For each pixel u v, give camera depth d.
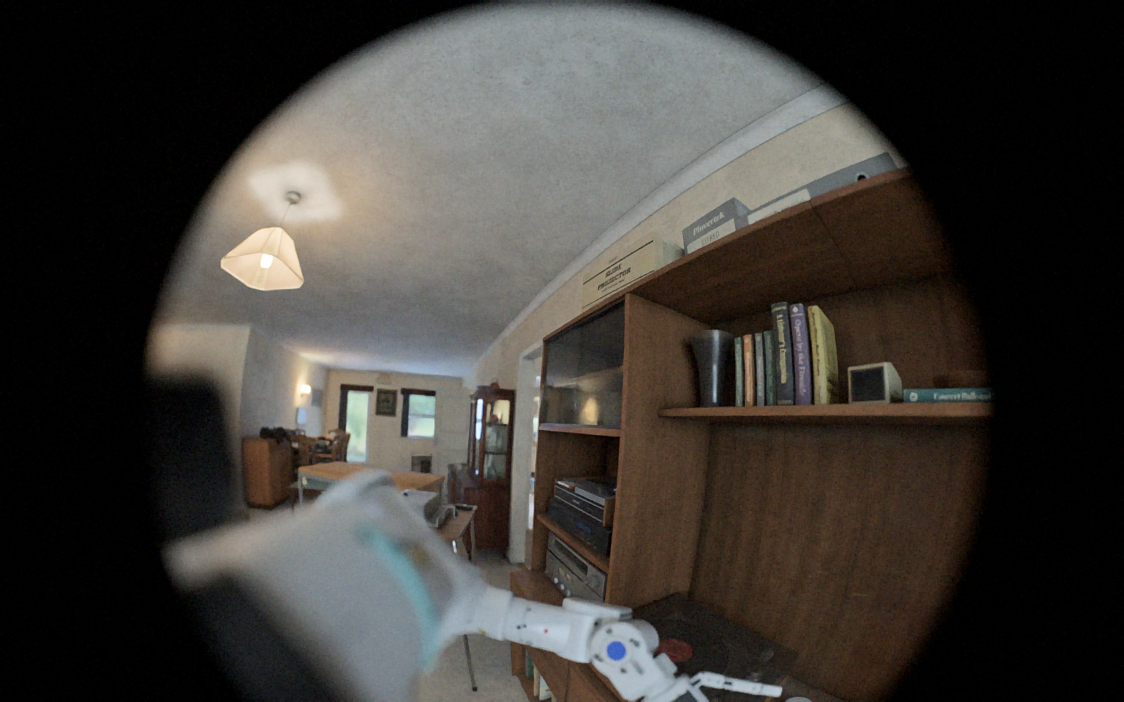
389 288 2.112
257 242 0.661
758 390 0.578
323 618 0.055
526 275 2.020
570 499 1.035
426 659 0.103
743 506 0.741
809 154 0.456
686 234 0.711
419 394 7.081
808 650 0.450
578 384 1.148
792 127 0.464
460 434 5.135
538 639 0.371
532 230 1.459
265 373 2.949
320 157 0.644
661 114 0.630
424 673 1.120
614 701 0.503
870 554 0.389
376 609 0.078
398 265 1.754
